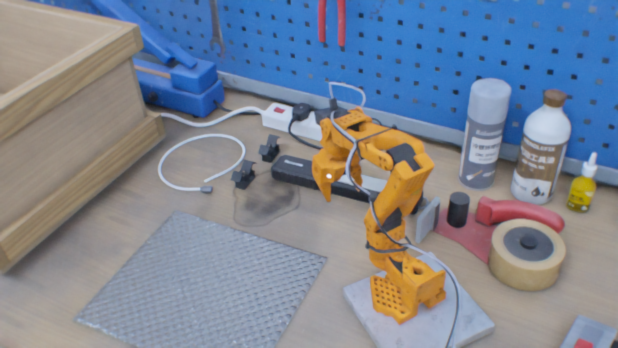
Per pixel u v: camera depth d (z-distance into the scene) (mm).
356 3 1064
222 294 909
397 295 854
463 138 1122
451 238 983
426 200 1038
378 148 793
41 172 944
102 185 1052
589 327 811
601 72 934
